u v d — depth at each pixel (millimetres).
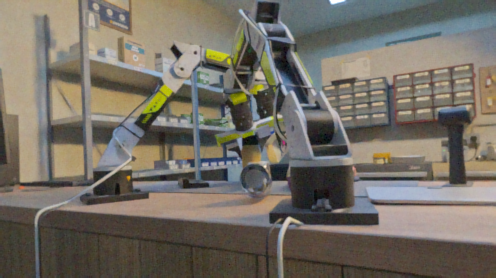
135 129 826
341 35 4462
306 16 4105
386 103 2273
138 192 819
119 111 2547
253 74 875
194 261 502
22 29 1969
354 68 2525
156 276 544
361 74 2499
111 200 754
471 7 3708
